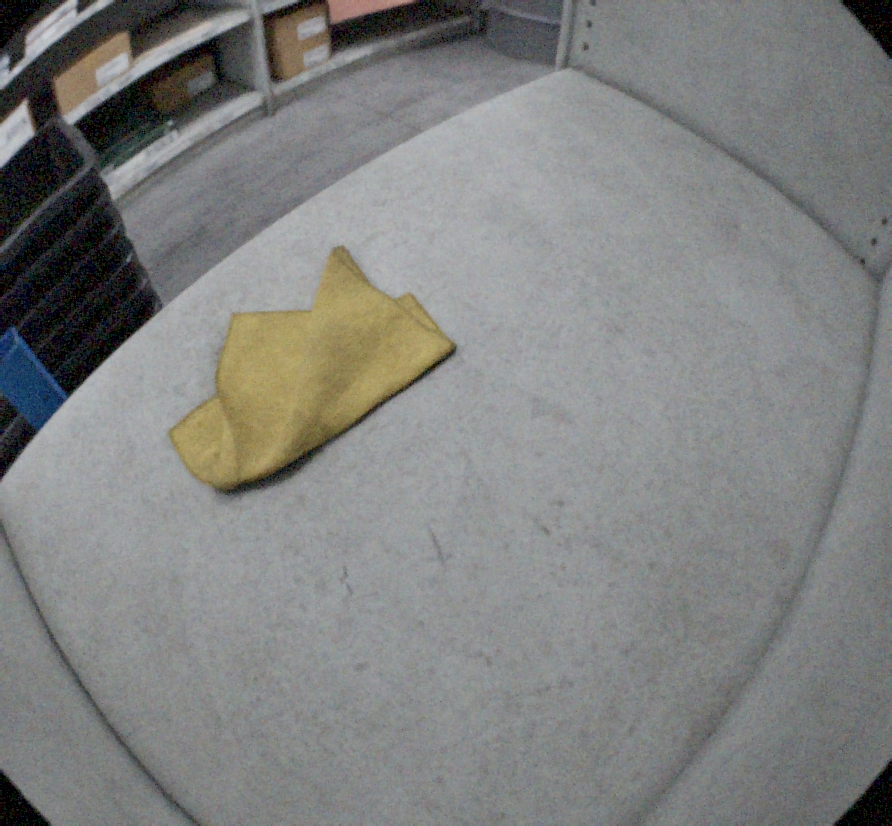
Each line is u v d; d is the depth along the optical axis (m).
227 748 0.305
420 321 0.476
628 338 0.477
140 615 0.348
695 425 0.438
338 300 0.482
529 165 0.592
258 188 1.307
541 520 0.398
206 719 0.314
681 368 0.464
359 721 0.325
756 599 0.364
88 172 0.498
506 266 0.512
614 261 0.522
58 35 0.601
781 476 0.415
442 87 1.573
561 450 0.425
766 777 0.188
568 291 0.500
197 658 0.337
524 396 0.446
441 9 1.823
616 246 0.533
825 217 0.585
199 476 0.404
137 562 0.368
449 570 0.380
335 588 0.371
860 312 0.523
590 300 0.496
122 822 0.174
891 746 0.073
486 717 0.329
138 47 1.078
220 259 1.183
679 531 0.394
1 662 0.202
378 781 0.303
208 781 0.287
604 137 0.636
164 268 1.175
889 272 0.517
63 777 0.159
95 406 0.432
